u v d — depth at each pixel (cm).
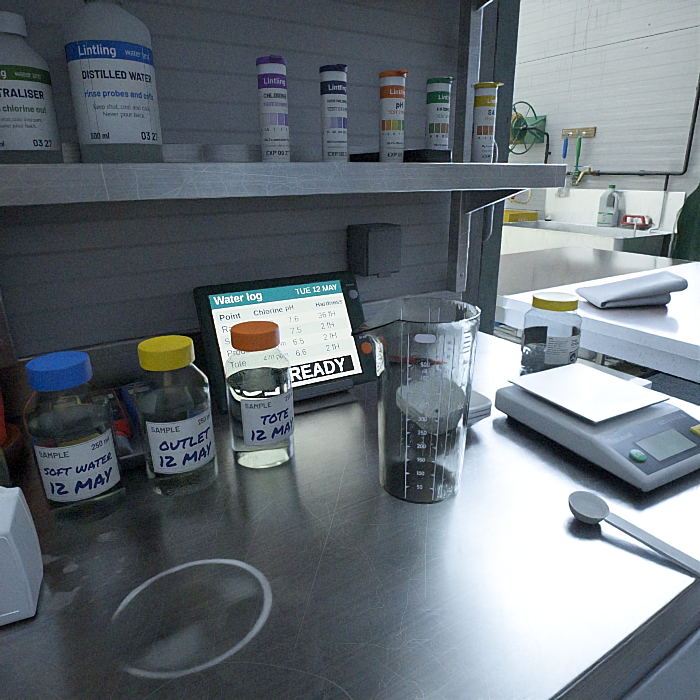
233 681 27.3
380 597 32.9
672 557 35.1
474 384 66.2
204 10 57.9
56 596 33.0
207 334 56.7
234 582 34.2
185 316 66.9
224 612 31.8
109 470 40.0
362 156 66.4
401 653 28.9
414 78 74.9
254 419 45.5
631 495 42.9
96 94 44.7
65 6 51.0
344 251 77.0
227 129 63.0
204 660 28.6
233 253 68.0
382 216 78.8
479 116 64.7
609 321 114.6
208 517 40.8
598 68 304.6
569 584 33.6
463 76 75.3
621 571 34.6
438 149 58.6
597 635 29.8
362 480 45.7
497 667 28.0
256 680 27.4
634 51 284.8
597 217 315.1
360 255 73.9
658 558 35.7
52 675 27.5
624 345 112.6
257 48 62.1
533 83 345.1
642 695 36.5
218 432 54.5
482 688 26.8
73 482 38.1
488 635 30.0
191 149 59.7
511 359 75.0
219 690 26.8
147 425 41.0
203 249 65.7
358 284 80.0
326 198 72.9
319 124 69.2
